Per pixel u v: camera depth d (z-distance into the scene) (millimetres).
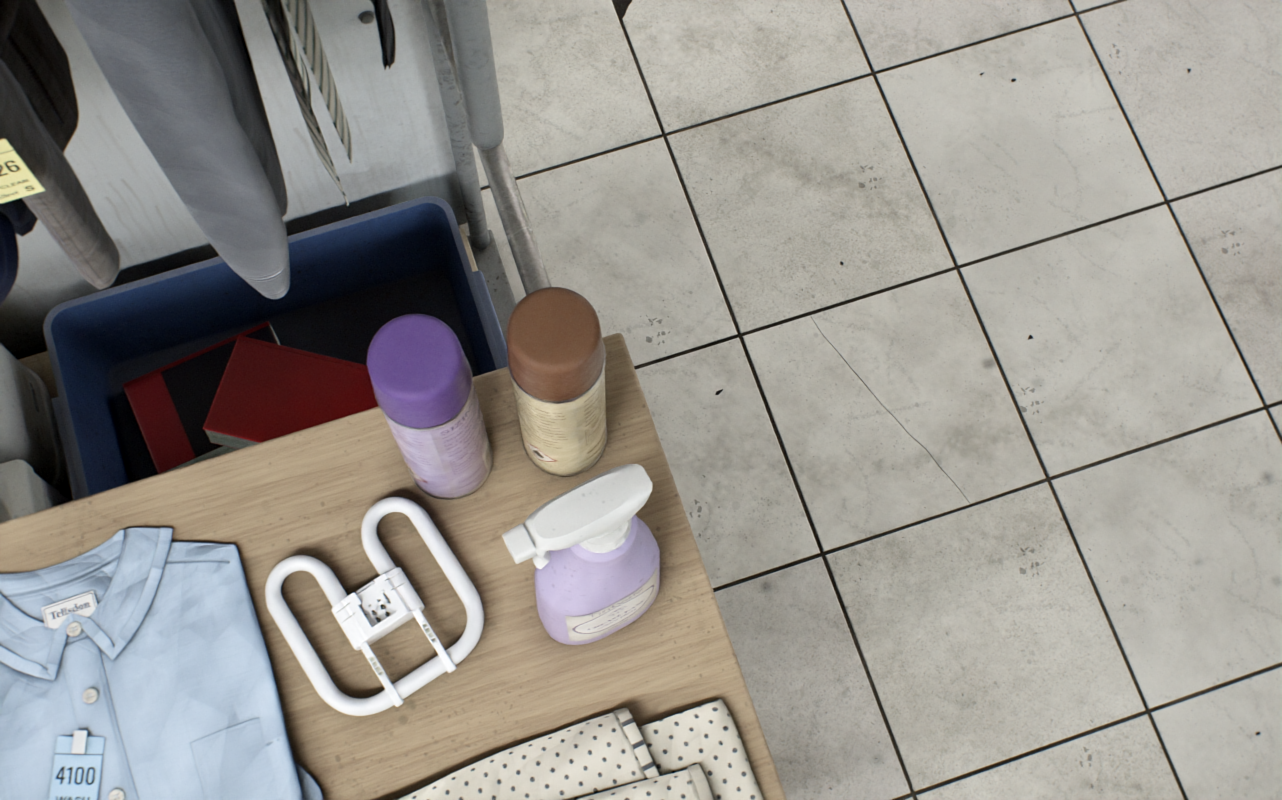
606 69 2366
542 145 2324
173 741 1143
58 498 1908
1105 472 2178
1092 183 2318
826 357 2225
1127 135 2344
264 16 1645
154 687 1156
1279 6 2420
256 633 1177
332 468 1230
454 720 1170
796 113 2348
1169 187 2319
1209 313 2255
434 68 1845
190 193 984
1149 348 2237
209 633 1172
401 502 1204
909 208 2301
